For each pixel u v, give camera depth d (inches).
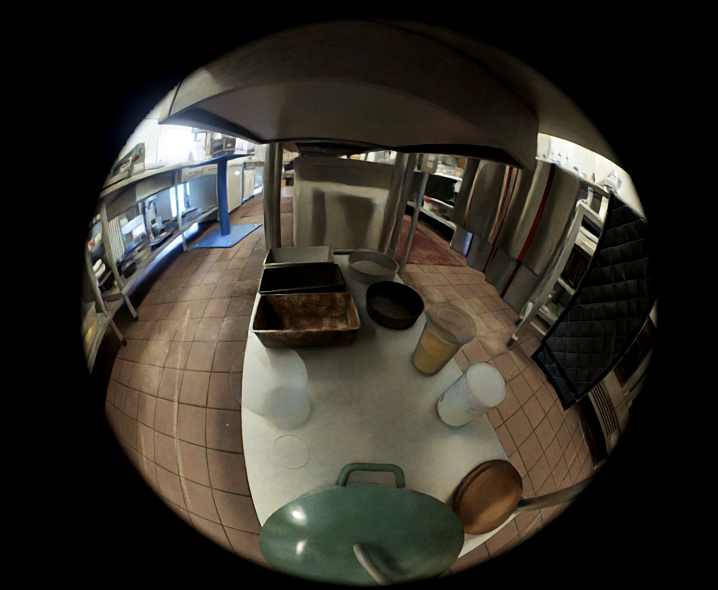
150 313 22.78
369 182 37.03
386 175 36.70
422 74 2.90
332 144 45.83
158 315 23.58
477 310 43.49
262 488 6.38
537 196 8.93
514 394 24.66
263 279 20.32
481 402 9.73
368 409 13.57
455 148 12.37
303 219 38.68
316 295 19.16
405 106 5.68
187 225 43.33
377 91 4.35
